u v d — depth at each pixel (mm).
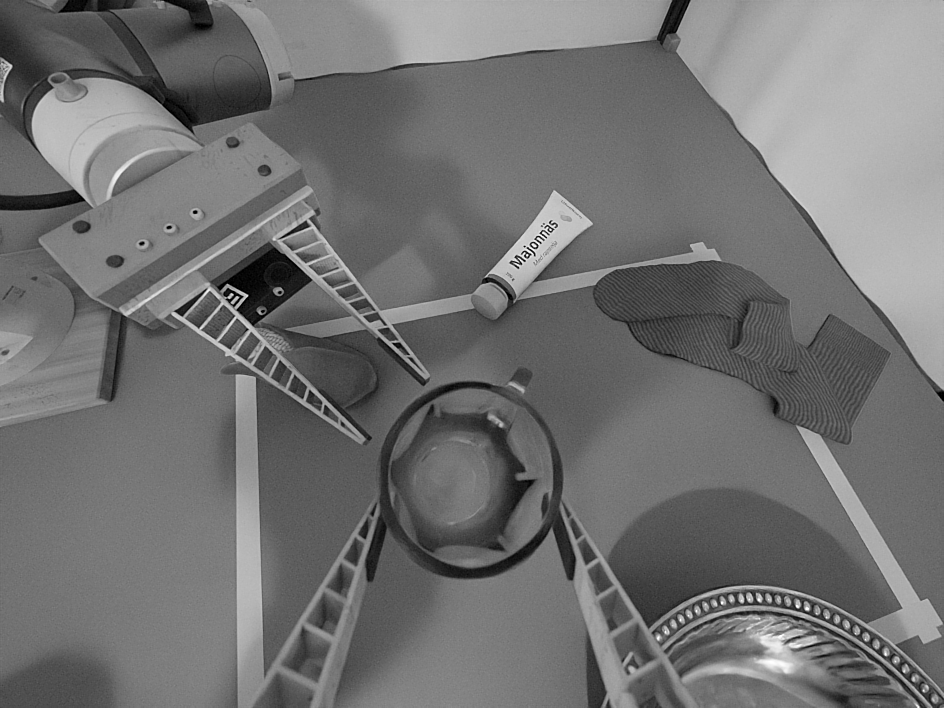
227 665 280
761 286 429
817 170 466
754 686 281
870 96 399
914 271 394
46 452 334
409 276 425
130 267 163
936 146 360
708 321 412
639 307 413
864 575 323
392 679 281
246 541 313
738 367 392
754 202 495
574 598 307
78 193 187
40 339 343
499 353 391
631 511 335
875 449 368
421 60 581
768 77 495
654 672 88
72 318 370
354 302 188
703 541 328
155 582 298
